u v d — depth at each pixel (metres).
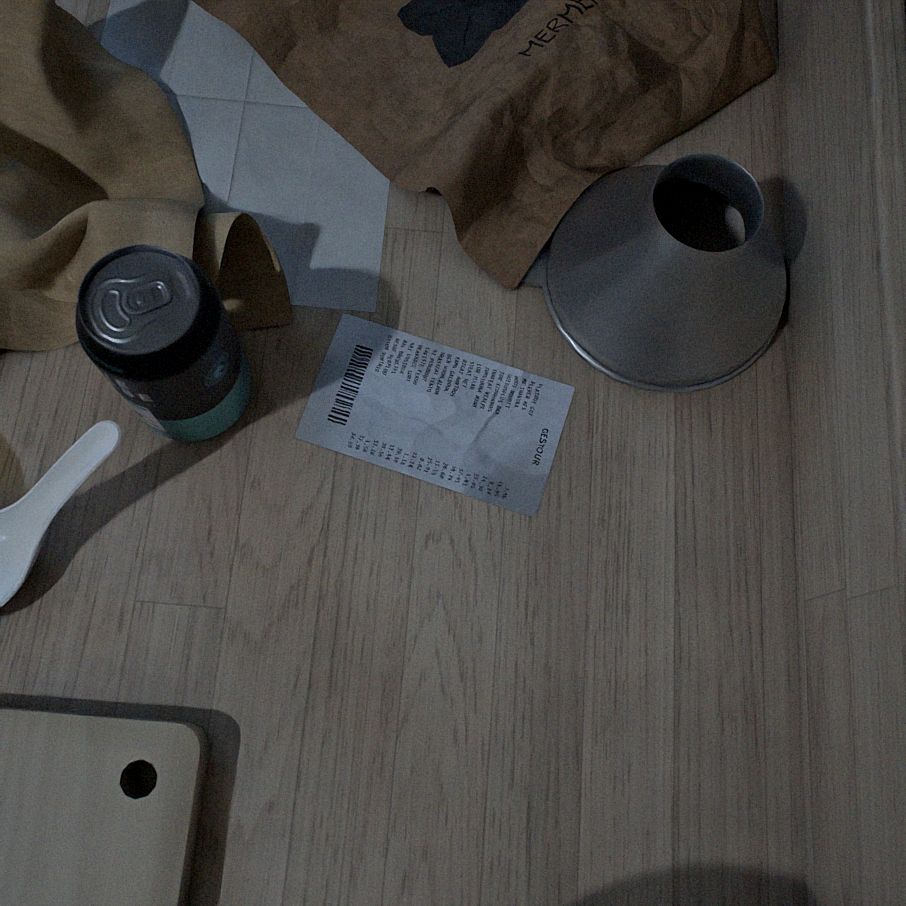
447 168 0.448
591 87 0.466
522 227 0.481
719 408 0.465
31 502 0.407
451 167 0.447
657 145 0.505
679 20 0.479
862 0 0.424
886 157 0.396
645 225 0.425
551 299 0.475
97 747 0.385
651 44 0.475
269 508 0.438
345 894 0.392
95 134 0.462
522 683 0.421
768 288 0.455
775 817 0.410
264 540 0.434
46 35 0.440
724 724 0.420
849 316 0.408
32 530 0.417
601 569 0.438
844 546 0.393
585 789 0.409
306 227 0.483
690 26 0.480
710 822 0.408
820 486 0.422
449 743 0.412
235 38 0.515
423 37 0.514
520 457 0.452
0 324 0.443
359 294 0.473
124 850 0.374
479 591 0.432
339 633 0.423
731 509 0.450
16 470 0.437
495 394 0.461
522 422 0.457
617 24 0.469
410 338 0.467
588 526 0.444
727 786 0.412
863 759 0.361
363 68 0.510
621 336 0.449
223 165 0.491
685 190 0.502
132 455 0.442
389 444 0.450
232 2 0.506
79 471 0.396
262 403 0.454
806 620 0.424
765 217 0.499
